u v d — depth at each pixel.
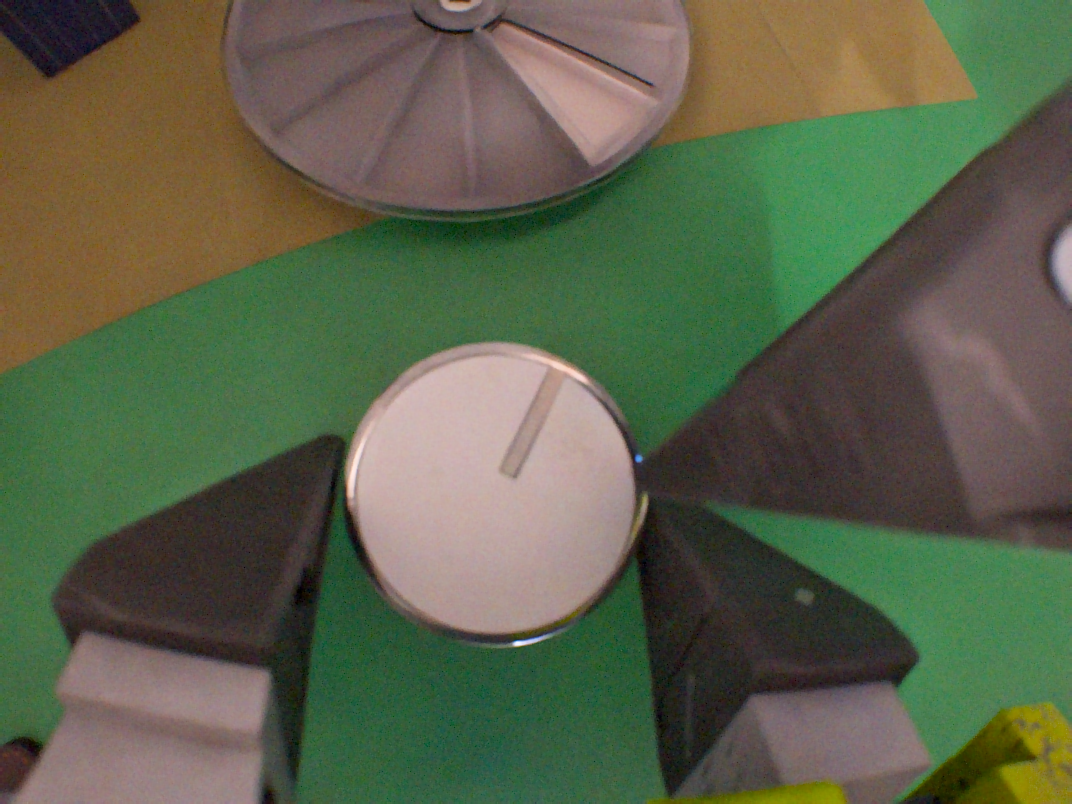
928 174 0.158
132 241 0.124
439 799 0.118
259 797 0.053
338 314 0.129
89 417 0.118
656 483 0.068
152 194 0.126
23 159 0.122
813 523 0.138
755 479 0.057
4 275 0.118
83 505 0.116
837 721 0.068
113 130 0.126
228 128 0.131
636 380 0.136
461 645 0.124
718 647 0.080
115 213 0.124
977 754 0.073
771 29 0.156
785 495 0.055
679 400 0.137
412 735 0.120
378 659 0.121
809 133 0.152
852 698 0.071
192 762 0.052
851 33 0.161
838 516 0.051
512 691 0.124
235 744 0.055
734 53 0.152
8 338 0.117
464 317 0.133
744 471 0.058
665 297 0.140
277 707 0.064
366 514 0.102
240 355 0.125
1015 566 0.146
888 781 0.063
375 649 0.121
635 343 0.137
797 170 0.150
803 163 0.150
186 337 0.124
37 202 0.121
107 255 0.123
